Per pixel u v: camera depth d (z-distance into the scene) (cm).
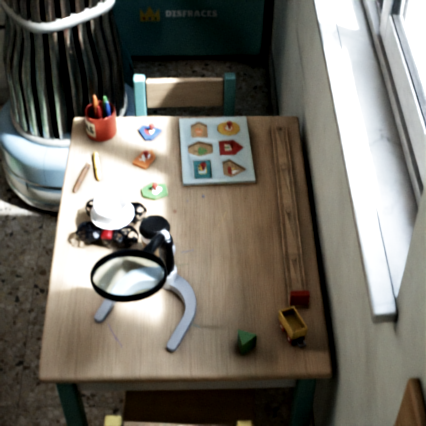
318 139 196.1
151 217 179.1
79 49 229.4
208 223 193.8
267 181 205.0
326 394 188.6
